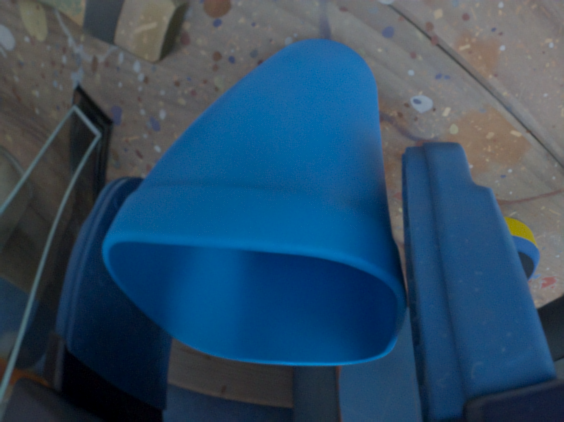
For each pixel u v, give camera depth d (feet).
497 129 0.478
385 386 0.725
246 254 0.265
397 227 0.627
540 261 0.895
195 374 0.614
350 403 0.622
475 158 0.520
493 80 0.403
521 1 0.312
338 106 0.196
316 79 0.207
